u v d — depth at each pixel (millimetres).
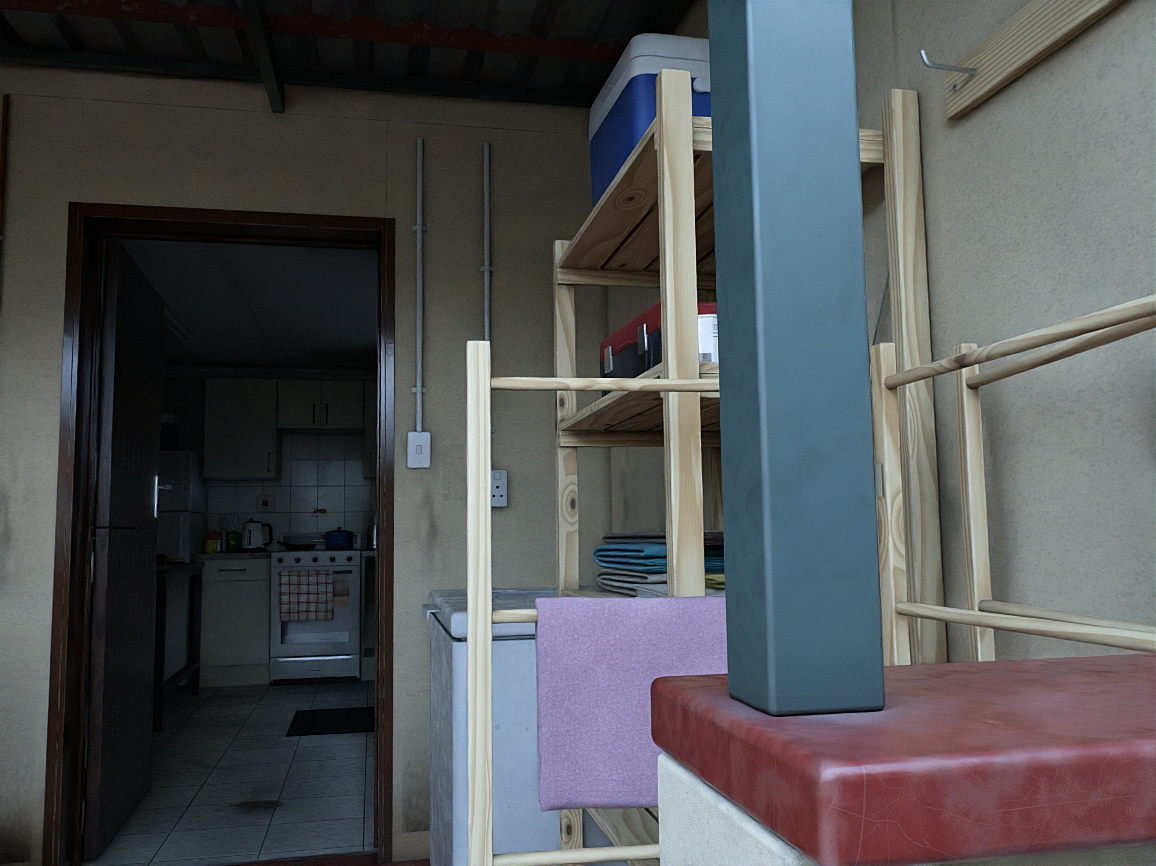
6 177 3055
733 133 427
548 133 3441
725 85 437
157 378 4067
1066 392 1149
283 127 3250
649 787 1125
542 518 3294
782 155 408
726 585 431
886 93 1466
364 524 7537
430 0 2811
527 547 3273
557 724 1117
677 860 448
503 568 3250
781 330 400
